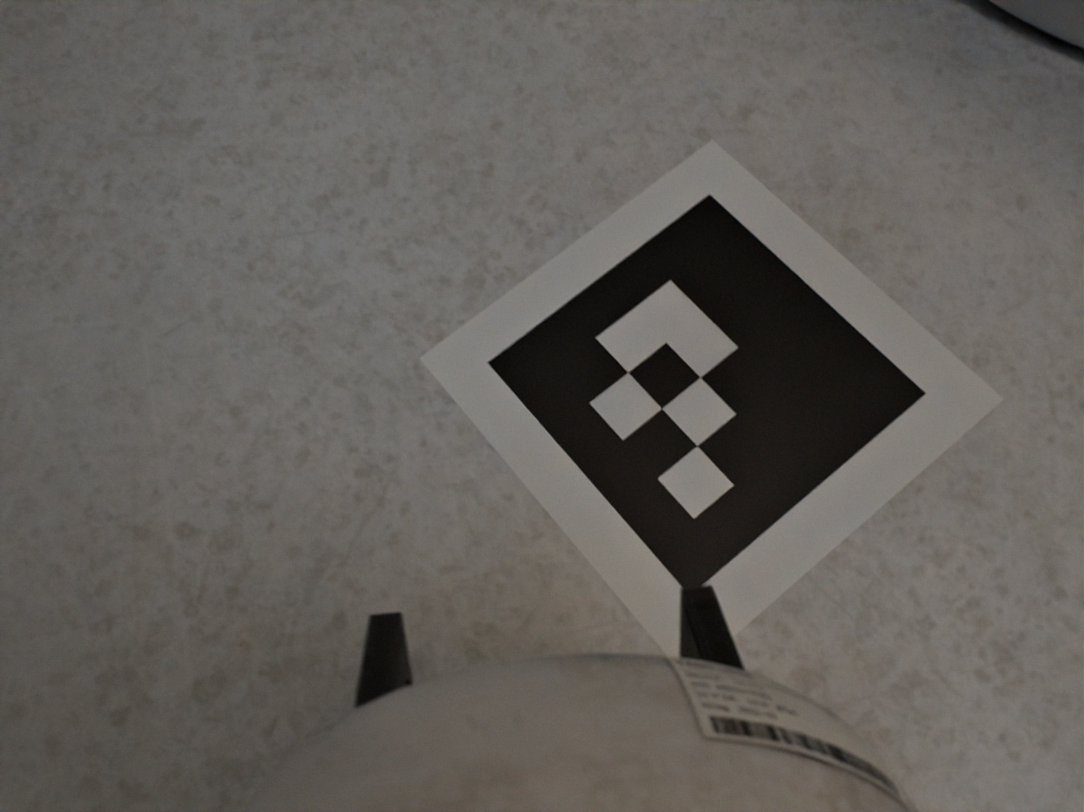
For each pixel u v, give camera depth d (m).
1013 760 0.166
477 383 0.203
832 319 0.202
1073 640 0.173
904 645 0.175
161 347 0.213
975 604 0.177
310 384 0.207
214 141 0.235
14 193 0.234
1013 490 0.185
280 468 0.200
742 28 0.234
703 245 0.211
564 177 0.222
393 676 0.109
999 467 0.187
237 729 0.180
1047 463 0.186
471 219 0.219
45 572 0.195
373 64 0.240
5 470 0.205
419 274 0.215
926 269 0.204
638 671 0.087
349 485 0.197
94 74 0.246
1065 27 0.215
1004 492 0.185
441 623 0.184
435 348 0.207
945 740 0.169
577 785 0.072
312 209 0.224
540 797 0.072
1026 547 0.180
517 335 0.207
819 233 0.210
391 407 0.203
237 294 0.217
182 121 0.238
